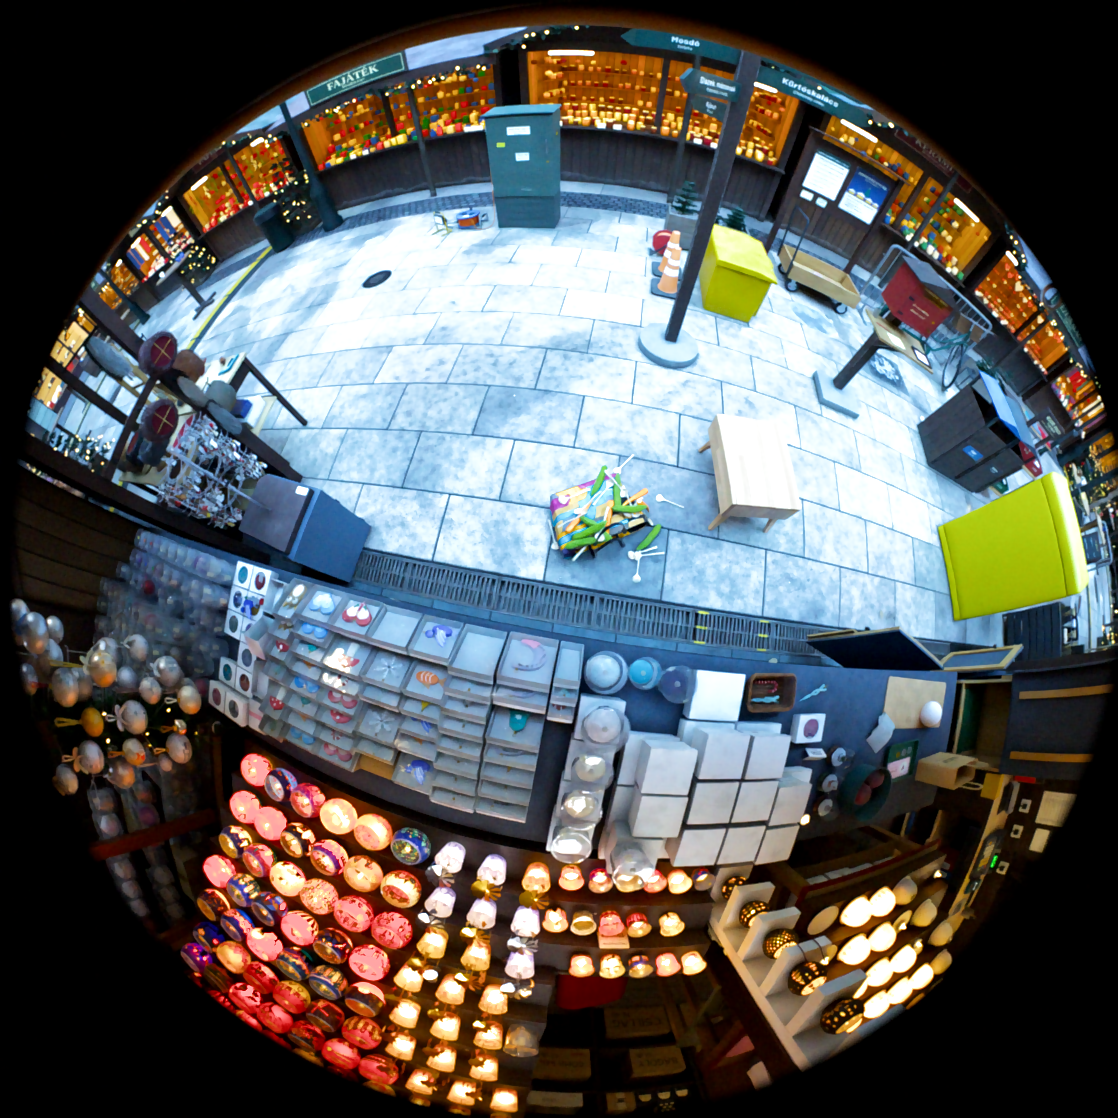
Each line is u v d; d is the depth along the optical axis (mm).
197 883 571
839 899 560
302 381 2257
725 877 762
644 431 2112
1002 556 1320
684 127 1824
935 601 1884
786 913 488
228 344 2500
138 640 537
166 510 1016
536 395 2165
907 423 2256
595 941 619
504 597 1888
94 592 684
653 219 2830
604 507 1820
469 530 1966
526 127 1520
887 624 1850
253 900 433
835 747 864
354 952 442
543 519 1981
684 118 1702
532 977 521
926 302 1009
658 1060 625
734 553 1949
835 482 2072
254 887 484
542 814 849
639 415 2139
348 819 730
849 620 1860
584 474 2042
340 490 2024
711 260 2063
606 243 2642
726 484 1663
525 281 2462
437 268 2553
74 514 526
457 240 2686
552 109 1354
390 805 851
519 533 1963
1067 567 702
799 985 260
